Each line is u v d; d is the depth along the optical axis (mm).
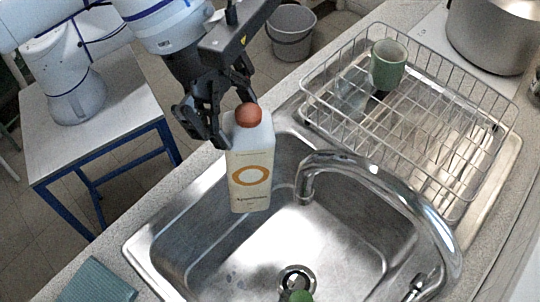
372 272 832
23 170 1904
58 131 1024
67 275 665
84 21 872
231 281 839
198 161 793
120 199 1780
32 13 385
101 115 1043
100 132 1010
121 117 1034
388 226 769
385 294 624
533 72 904
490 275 602
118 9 375
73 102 986
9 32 379
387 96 842
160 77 2207
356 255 857
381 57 855
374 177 325
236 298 818
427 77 871
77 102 995
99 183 1689
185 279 844
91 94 1016
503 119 816
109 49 955
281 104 863
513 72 859
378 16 1030
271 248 878
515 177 730
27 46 813
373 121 831
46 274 1573
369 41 965
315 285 824
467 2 804
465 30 856
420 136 805
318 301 805
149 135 1978
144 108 1046
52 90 927
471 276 626
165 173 1847
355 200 802
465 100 827
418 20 1020
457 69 908
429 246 664
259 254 872
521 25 726
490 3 736
